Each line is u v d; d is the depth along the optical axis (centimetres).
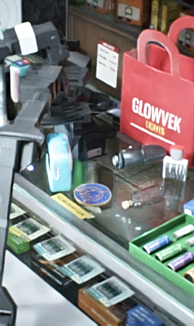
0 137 133.1
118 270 153.5
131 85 189.7
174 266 147.7
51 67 161.0
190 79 188.4
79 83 178.7
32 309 154.0
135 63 185.6
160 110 184.6
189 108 177.2
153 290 146.4
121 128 197.5
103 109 207.2
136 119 192.1
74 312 153.6
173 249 152.1
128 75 189.2
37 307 154.6
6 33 173.3
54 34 172.4
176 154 175.4
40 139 138.6
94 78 393.3
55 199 170.6
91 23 377.8
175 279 145.1
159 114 185.2
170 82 179.1
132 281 150.9
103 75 386.6
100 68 386.7
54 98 157.4
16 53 172.7
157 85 182.4
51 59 177.0
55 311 153.7
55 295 157.9
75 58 208.7
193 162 183.2
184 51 336.8
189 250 154.9
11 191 131.5
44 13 406.5
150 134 190.0
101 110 206.8
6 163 130.6
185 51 336.6
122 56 370.7
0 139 133.1
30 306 154.8
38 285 160.5
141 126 191.6
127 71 189.0
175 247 152.6
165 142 187.2
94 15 374.8
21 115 145.8
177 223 161.5
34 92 153.0
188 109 177.5
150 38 176.5
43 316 152.3
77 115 168.2
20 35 171.4
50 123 168.9
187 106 177.5
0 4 233.3
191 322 140.3
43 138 138.2
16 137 139.3
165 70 193.0
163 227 158.6
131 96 190.9
